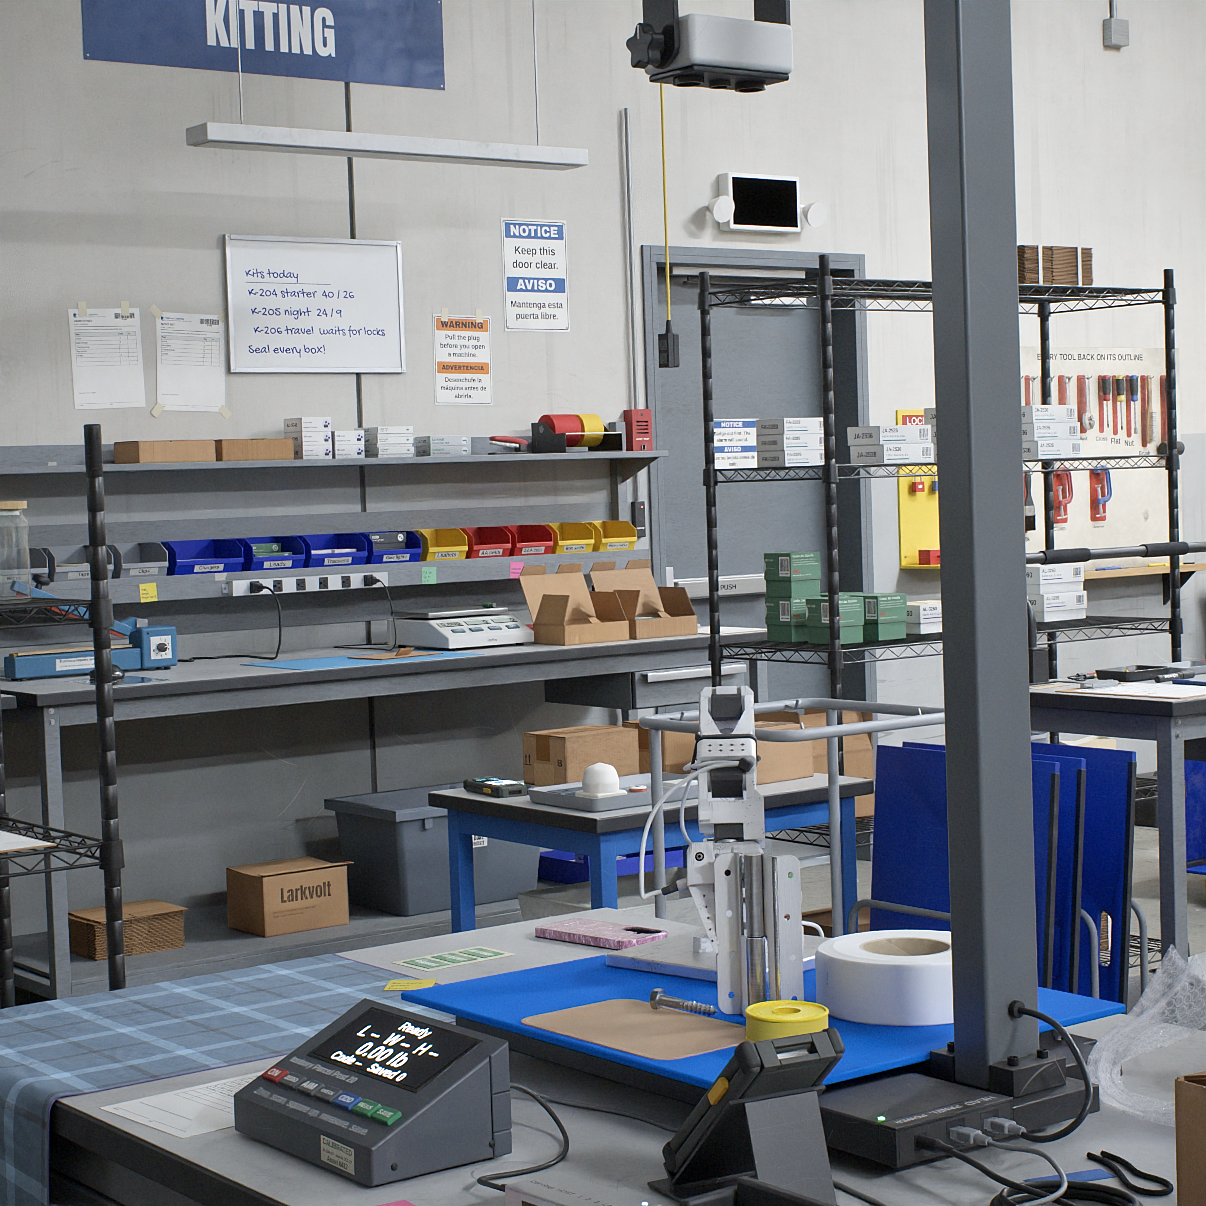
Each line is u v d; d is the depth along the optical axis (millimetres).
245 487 6881
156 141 6687
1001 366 1859
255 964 6122
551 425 7357
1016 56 8788
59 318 6522
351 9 7059
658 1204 1644
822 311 5268
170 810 6758
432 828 6547
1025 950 1887
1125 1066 2078
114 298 6620
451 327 7299
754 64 2080
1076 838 4598
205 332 6791
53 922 5781
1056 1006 2066
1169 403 5987
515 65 7425
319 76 6998
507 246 7419
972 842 1864
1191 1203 1596
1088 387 8990
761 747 5109
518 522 7462
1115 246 9143
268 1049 2243
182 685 5943
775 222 8017
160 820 6740
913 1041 1957
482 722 7403
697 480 8107
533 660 6596
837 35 8245
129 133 6636
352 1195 1775
